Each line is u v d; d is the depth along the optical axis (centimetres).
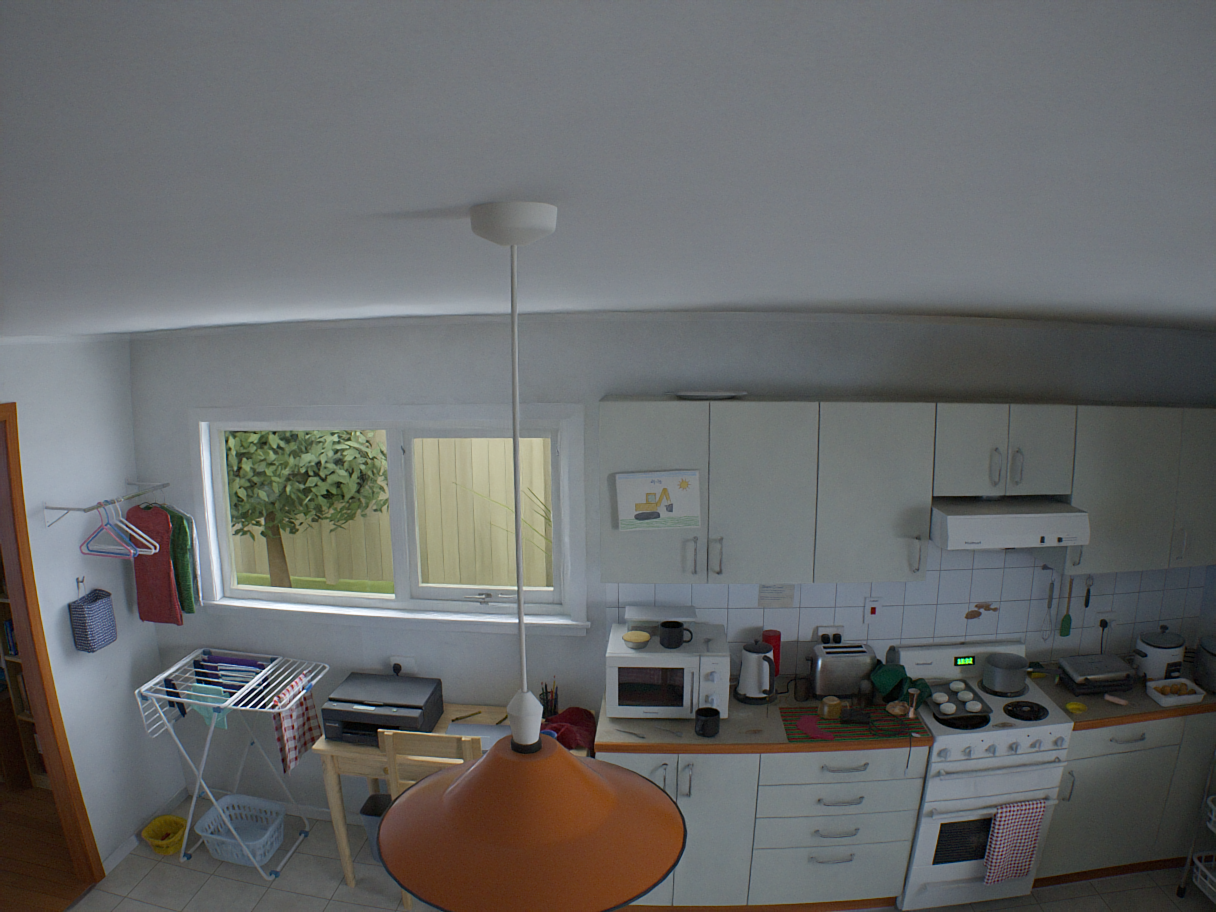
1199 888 260.7
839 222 80.0
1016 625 318.6
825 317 308.7
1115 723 258.9
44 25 22.5
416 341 324.1
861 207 70.5
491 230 71.0
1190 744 260.0
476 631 336.7
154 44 26.3
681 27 29.6
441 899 67.3
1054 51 27.7
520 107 40.9
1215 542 274.8
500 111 41.5
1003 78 32.1
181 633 351.3
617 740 276.8
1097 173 47.8
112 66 27.6
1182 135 35.9
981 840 268.9
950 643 322.6
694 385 317.7
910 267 122.5
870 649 306.9
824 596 323.6
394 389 327.4
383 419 328.5
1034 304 199.3
